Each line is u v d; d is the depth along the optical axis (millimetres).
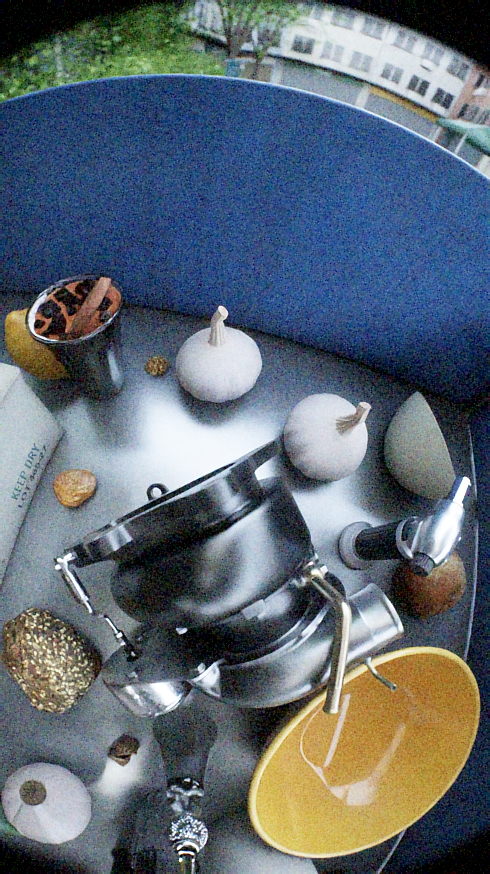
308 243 264
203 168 202
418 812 122
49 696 192
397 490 358
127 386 355
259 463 195
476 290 240
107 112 142
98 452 320
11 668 192
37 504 288
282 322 383
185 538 156
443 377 387
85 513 294
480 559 327
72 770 179
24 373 341
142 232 281
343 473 302
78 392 343
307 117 140
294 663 145
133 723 220
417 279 261
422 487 295
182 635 207
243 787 200
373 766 202
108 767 191
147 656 193
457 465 391
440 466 264
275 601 174
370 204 203
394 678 245
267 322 389
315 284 312
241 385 313
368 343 377
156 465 325
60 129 151
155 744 213
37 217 254
